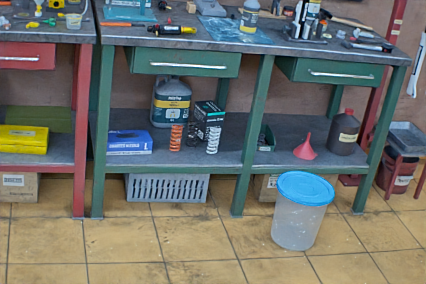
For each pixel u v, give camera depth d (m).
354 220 3.082
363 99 3.528
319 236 2.906
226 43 2.455
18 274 2.327
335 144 3.031
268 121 3.284
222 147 2.929
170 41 2.392
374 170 3.011
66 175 3.042
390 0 3.235
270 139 3.009
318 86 3.408
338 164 2.959
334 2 3.164
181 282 2.458
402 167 3.293
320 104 3.473
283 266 2.655
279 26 2.811
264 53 2.519
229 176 3.291
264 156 2.913
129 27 2.447
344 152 3.038
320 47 2.612
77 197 2.668
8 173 2.675
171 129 3.017
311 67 2.617
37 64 2.310
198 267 2.562
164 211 2.899
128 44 2.356
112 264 2.488
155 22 2.562
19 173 2.686
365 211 3.177
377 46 2.798
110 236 2.656
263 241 2.803
